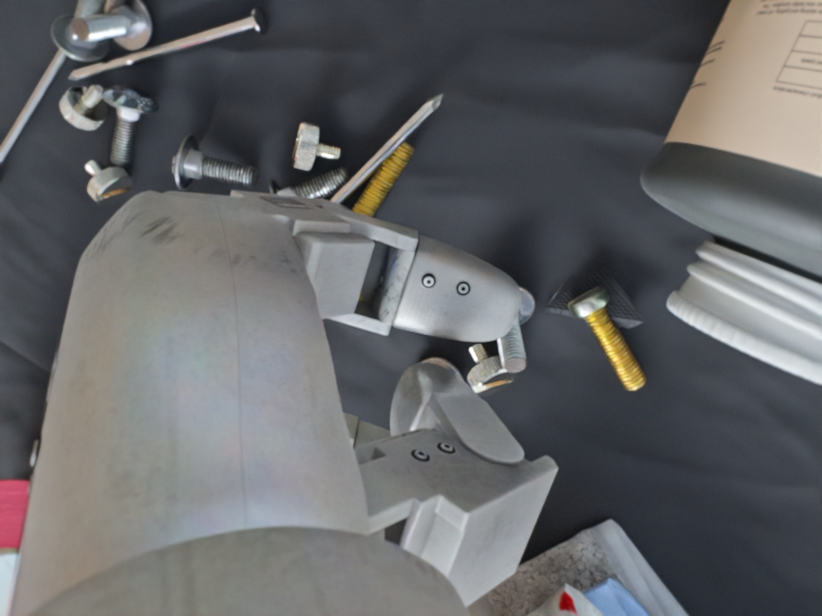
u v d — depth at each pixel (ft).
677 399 0.714
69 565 0.214
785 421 0.687
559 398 0.749
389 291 0.545
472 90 0.728
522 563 0.790
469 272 0.544
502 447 0.437
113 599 0.175
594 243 0.714
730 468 0.708
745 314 0.489
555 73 0.701
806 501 0.692
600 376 0.733
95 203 0.887
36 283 0.933
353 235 0.514
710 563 0.728
